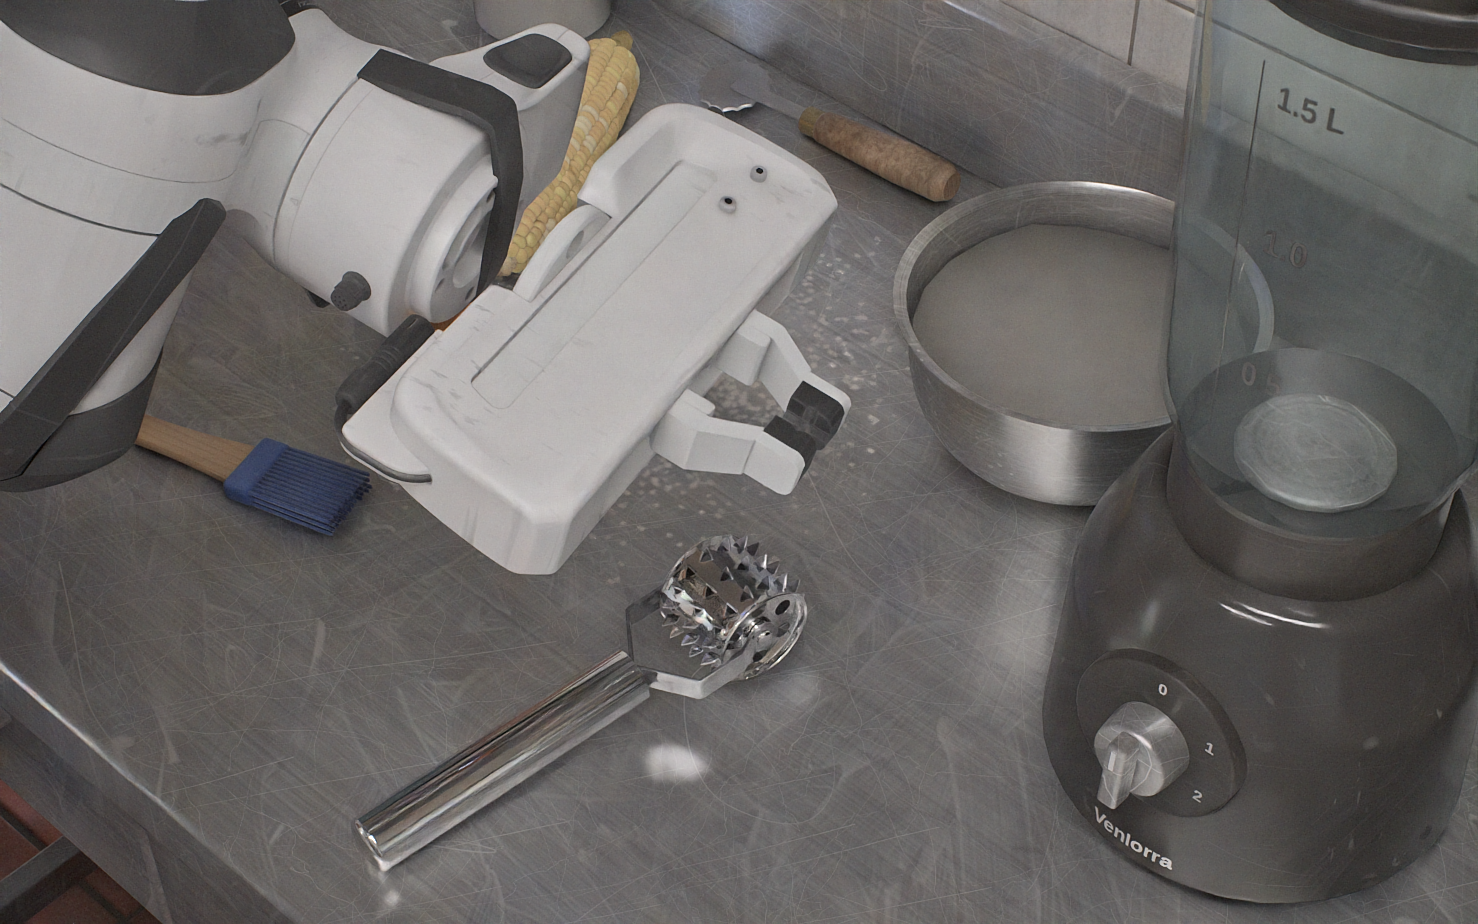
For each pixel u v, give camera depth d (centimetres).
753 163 87.4
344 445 77.5
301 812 100.1
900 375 118.6
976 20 122.9
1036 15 123.8
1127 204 114.3
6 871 205.1
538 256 80.9
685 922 96.3
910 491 113.1
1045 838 99.2
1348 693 88.6
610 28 138.9
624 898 97.1
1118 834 96.8
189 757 102.1
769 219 86.0
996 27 122.2
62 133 73.1
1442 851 98.8
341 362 119.2
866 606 108.0
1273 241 76.3
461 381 78.0
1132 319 110.8
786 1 132.3
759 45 136.0
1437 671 89.7
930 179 126.3
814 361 119.3
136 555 110.2
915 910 96.7
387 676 105.2
